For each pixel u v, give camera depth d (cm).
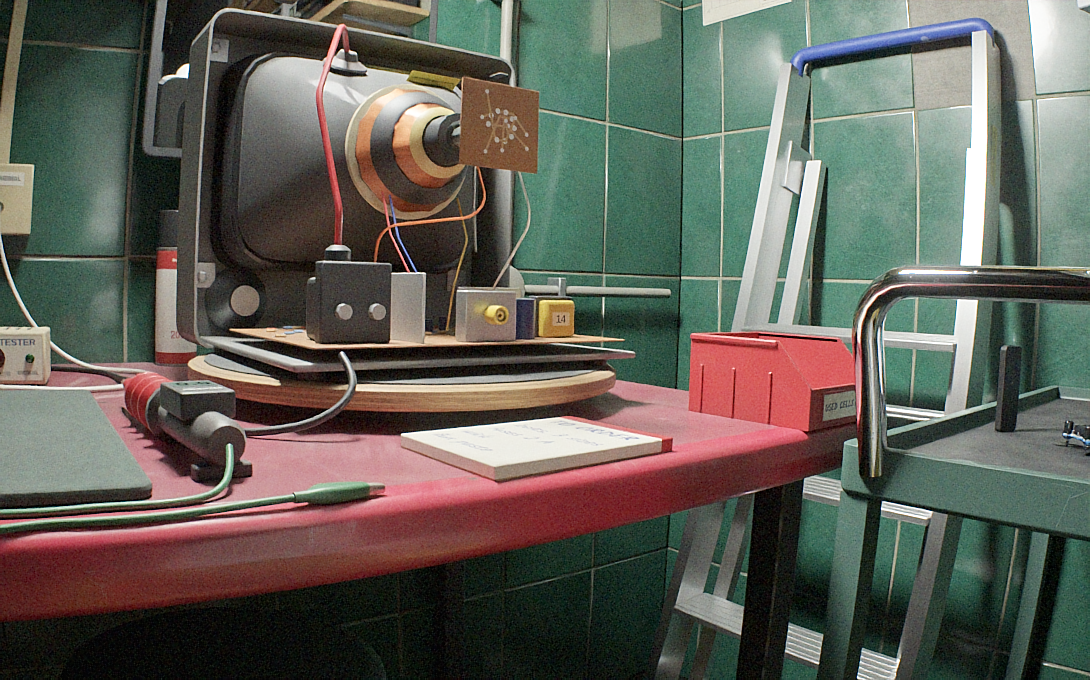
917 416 100.4
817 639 100.0
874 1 115.4
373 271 60.2
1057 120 92.4
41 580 28.2
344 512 37.3
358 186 71.8
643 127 144.3
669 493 50.5
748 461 55.5
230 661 67.1
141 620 72.8
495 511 42.3
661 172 147.6
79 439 43.5
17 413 49.6
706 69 145.4
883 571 115.1
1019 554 96.7
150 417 46.7
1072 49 89.4
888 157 115.3
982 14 100.5
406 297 63.3
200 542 32.7
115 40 88.6
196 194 71.4
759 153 136.1
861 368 52.6
